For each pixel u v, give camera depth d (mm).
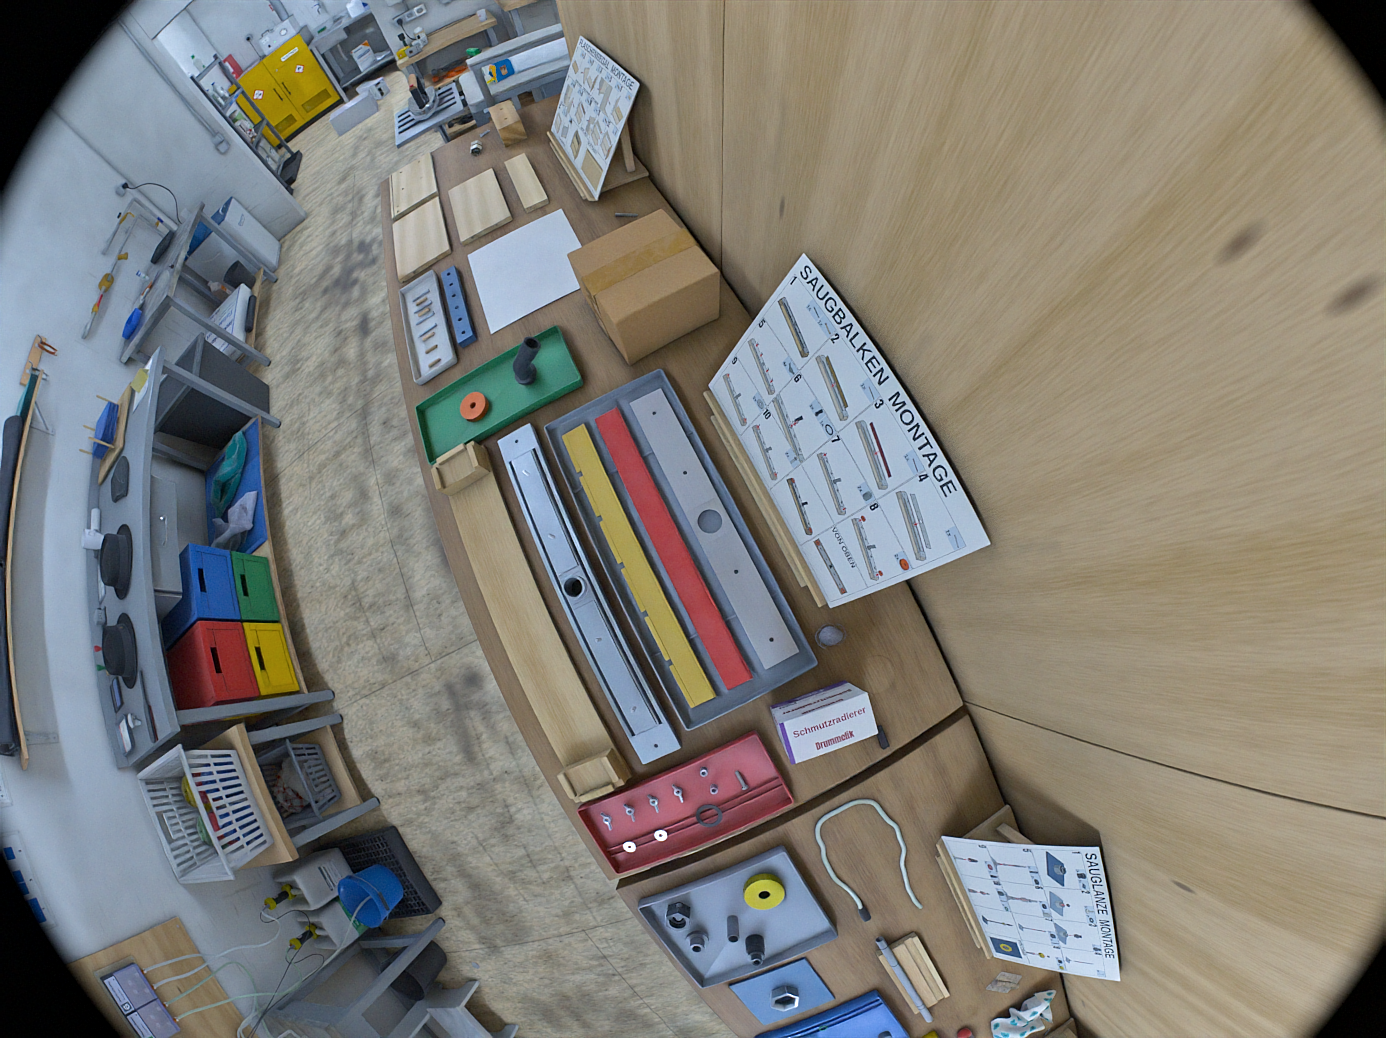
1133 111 110
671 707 693
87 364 648
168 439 1241
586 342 808
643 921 616
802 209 487
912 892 617
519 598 711
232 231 1436
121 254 715
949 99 215
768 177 506
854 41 239
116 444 745
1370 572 69
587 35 680
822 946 603
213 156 1058
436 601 1553
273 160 1996
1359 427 67
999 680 571
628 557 720
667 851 640
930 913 610
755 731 678
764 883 611
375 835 1287
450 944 1259
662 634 699
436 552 1588
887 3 183
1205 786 214
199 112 733
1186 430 189
